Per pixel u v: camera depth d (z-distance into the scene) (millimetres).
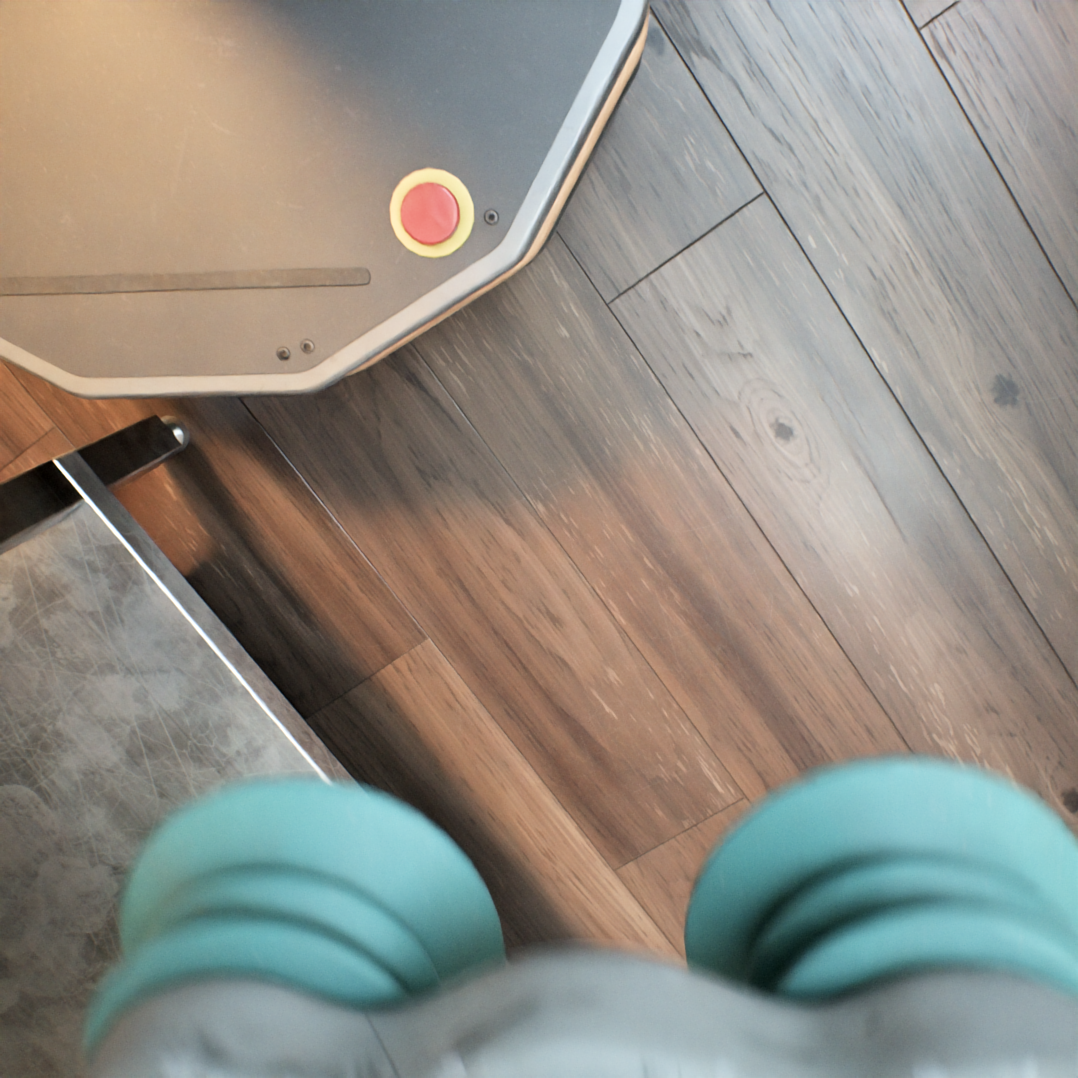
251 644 942
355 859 79
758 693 921
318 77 550
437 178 560
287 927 69
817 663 908
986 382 823
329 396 866
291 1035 63
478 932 82
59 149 572
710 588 893
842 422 841
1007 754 921
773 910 77
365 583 916
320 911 74
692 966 83
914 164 777
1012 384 822
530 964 64
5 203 583
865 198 787
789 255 804
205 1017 63
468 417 862
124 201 578
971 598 879
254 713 736
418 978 76
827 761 936
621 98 689
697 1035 59
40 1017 837
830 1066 60
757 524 873
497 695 940
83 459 720
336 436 876
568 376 846
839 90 765
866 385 830
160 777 759
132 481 815
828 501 862
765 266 808
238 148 565
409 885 80
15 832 783
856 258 801
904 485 853
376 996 69
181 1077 60
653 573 893
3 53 558
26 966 822
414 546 901
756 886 78
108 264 589
